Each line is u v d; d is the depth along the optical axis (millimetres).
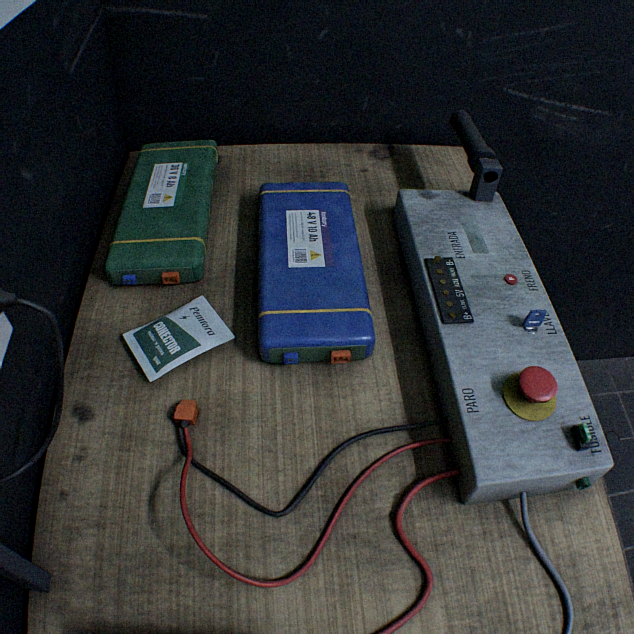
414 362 607
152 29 718
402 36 770
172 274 639
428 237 664
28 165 499
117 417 541
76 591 418
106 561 441
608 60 796
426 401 574
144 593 426
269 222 687
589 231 1147
